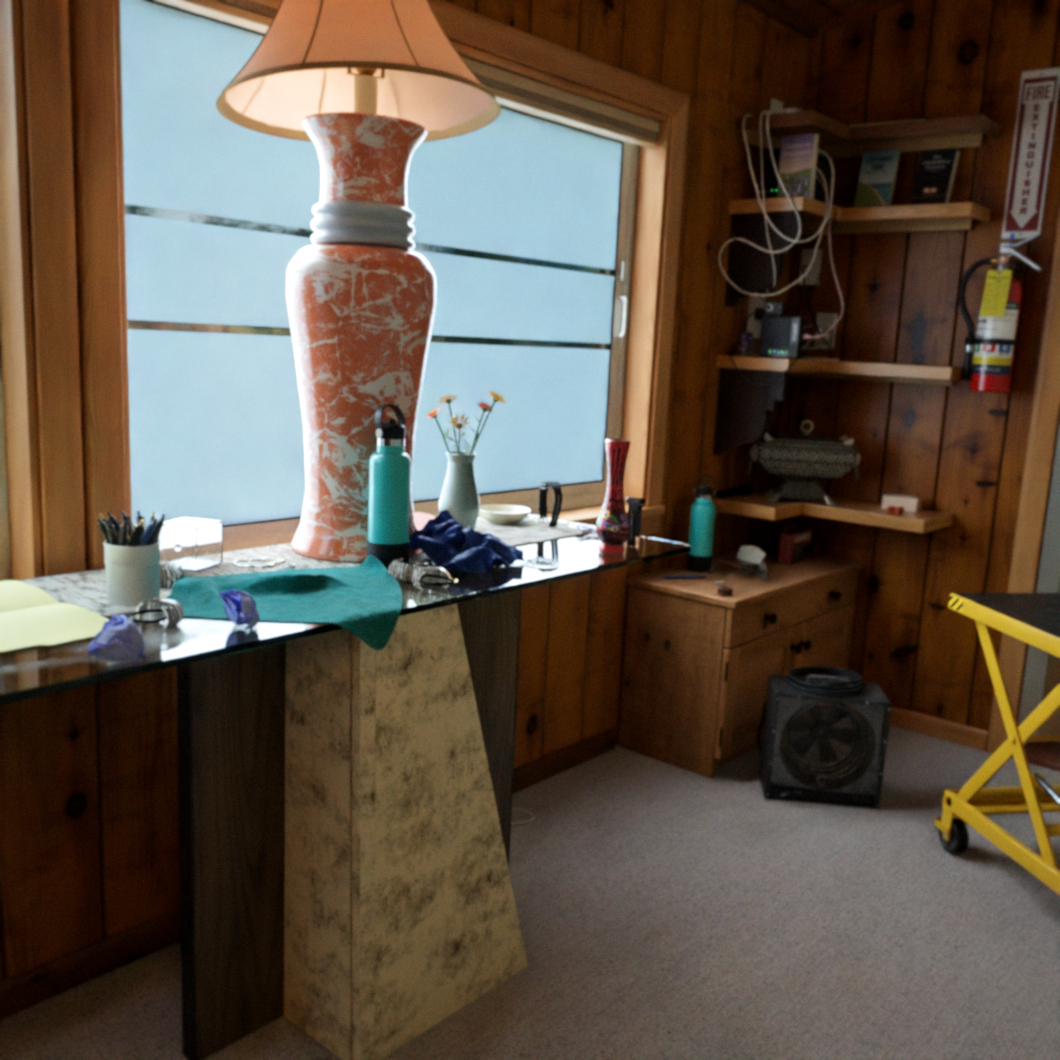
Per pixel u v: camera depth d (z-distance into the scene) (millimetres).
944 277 3175
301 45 1686
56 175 1635
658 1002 1917
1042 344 3002
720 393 3258
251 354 2133
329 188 1850
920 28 3142
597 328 2928
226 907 1697
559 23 2467
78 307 1708
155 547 1555
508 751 2194
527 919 2170
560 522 2456
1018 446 3089
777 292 3130
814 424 3500
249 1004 1765
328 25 1699
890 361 3310
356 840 1637
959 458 3203
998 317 2963
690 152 2956
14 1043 1725
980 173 3076
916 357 3256
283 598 1631
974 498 3187
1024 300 3035
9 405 1713
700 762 2941
